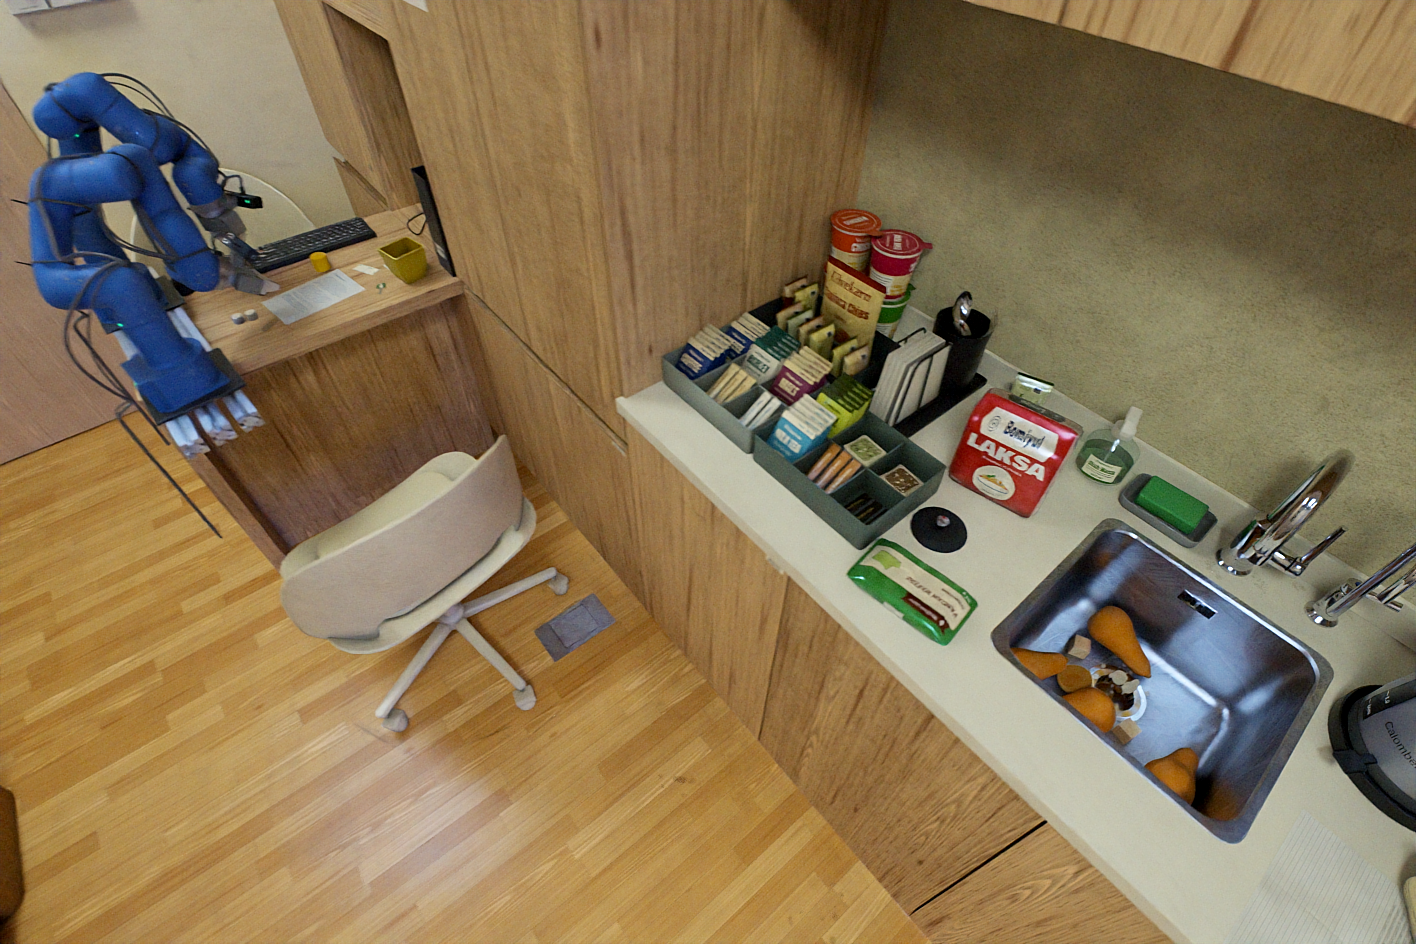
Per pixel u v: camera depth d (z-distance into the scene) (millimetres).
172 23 1835
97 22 1732
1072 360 1100
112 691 1699
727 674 1485
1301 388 855
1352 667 860
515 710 1694
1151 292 951
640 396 1213
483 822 1512
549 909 1397
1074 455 1126
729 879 1442
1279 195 780
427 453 2167
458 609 1749
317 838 1478
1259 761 808
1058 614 1125
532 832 1500
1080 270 1019
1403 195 691
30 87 1718
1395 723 721
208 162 1445
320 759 1599
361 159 1976
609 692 1732
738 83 959
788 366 1156
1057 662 1023
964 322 1104
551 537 2071
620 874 1445
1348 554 897
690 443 1133
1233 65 522
